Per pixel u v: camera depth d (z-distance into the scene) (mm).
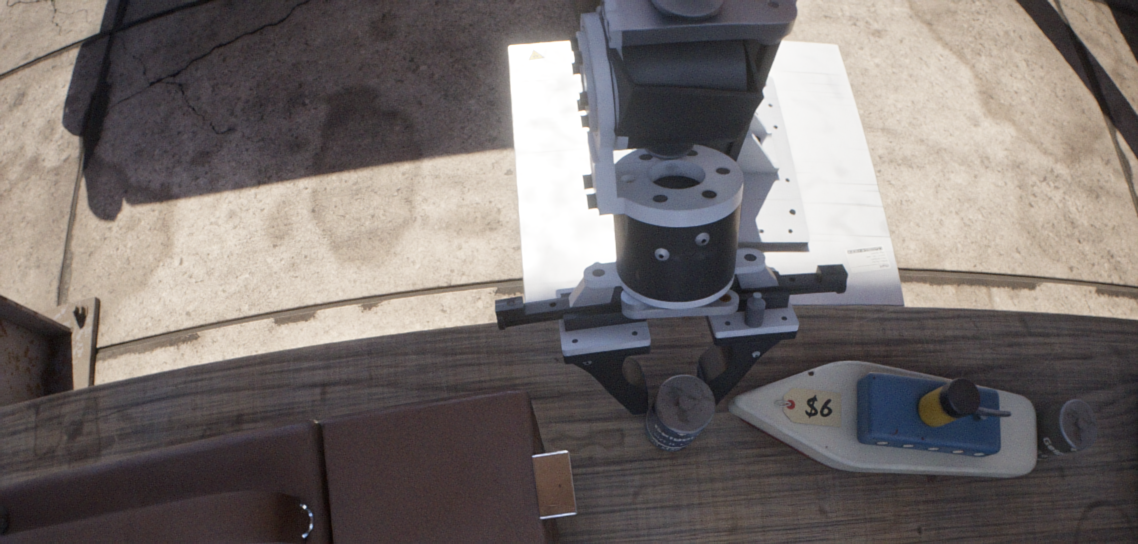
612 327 313
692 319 410
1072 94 1207
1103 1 1229
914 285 1184
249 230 1189
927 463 367
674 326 410
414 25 1208
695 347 410
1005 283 1186
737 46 183
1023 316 411
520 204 706
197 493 241
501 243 1187
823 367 369
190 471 241
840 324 410
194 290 1185
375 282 1184
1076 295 1185
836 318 410
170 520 203
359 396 409
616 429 408
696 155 257
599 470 407
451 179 1192
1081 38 1216
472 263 1185
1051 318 411
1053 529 405
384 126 1197
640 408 375
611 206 248
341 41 1207
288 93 1202
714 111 197
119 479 241
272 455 241
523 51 715
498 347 410
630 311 294
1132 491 406
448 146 1195
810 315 410
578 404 408
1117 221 1194
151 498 241
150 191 1195
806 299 702
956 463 367
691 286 273
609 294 303
